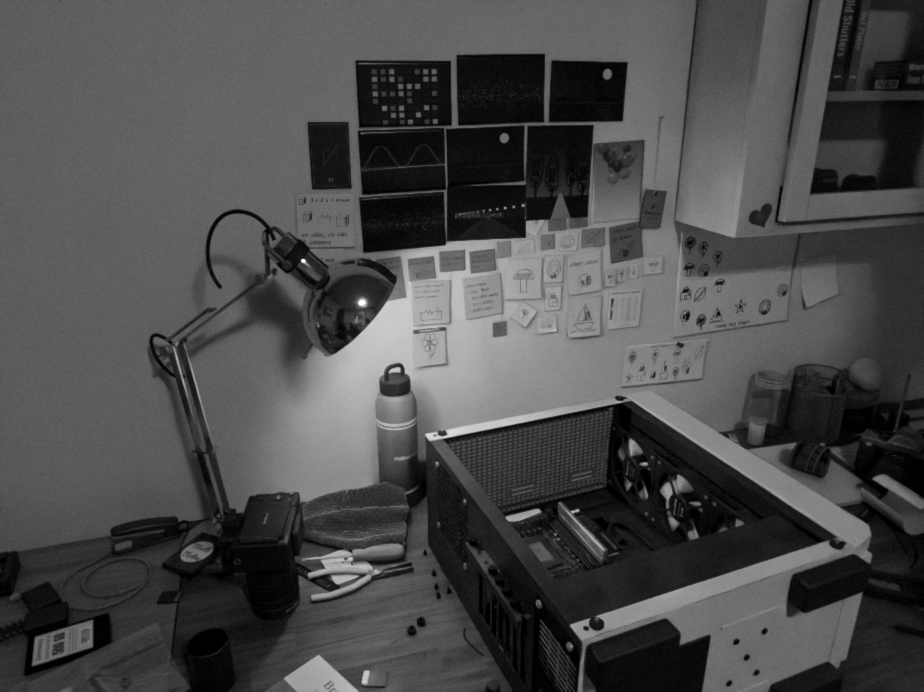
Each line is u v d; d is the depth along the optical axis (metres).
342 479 1.257
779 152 1.085
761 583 0.725
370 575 1.029
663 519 1.073
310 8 0.981
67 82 0.926
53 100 0.928
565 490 1.181
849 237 1.412
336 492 1.215
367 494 1.187
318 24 0.991
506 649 0.870
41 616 0.950
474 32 1.058
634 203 1.237
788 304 1.421
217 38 0.960
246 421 1.165
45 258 0.990
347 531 1.130
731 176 1.107
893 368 1.582
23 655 0.902
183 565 1.022
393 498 1.183
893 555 1.077
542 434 1.121
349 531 1.130
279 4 0.968
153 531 1.119
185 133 0.988
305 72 1.007
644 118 1.189
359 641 0.918
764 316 1.413
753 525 0.832
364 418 1.228
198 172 1.011
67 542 1.145
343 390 1.198
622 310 1.308
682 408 1.437
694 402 1.441
